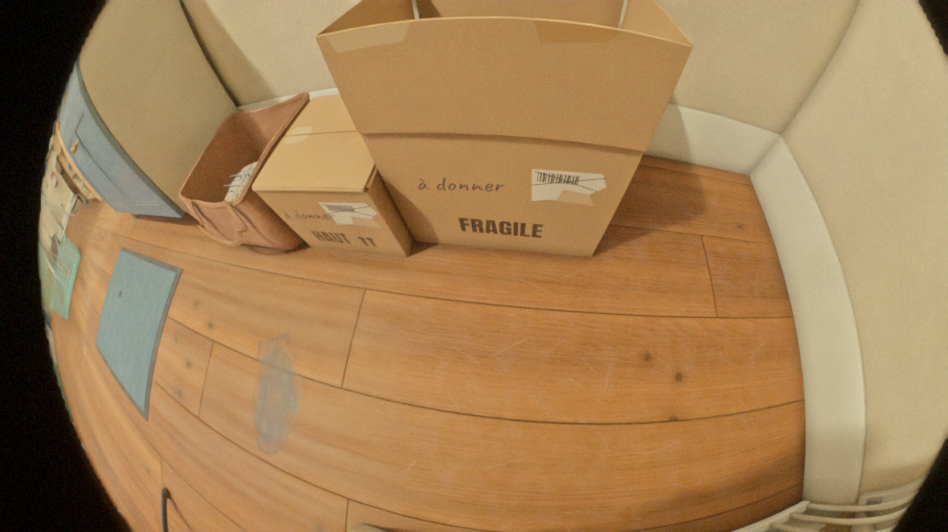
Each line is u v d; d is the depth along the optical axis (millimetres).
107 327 418
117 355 386
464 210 502
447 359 506
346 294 560
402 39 236
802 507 269
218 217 494
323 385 469
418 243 619
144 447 285
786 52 408
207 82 503
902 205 237
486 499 390
